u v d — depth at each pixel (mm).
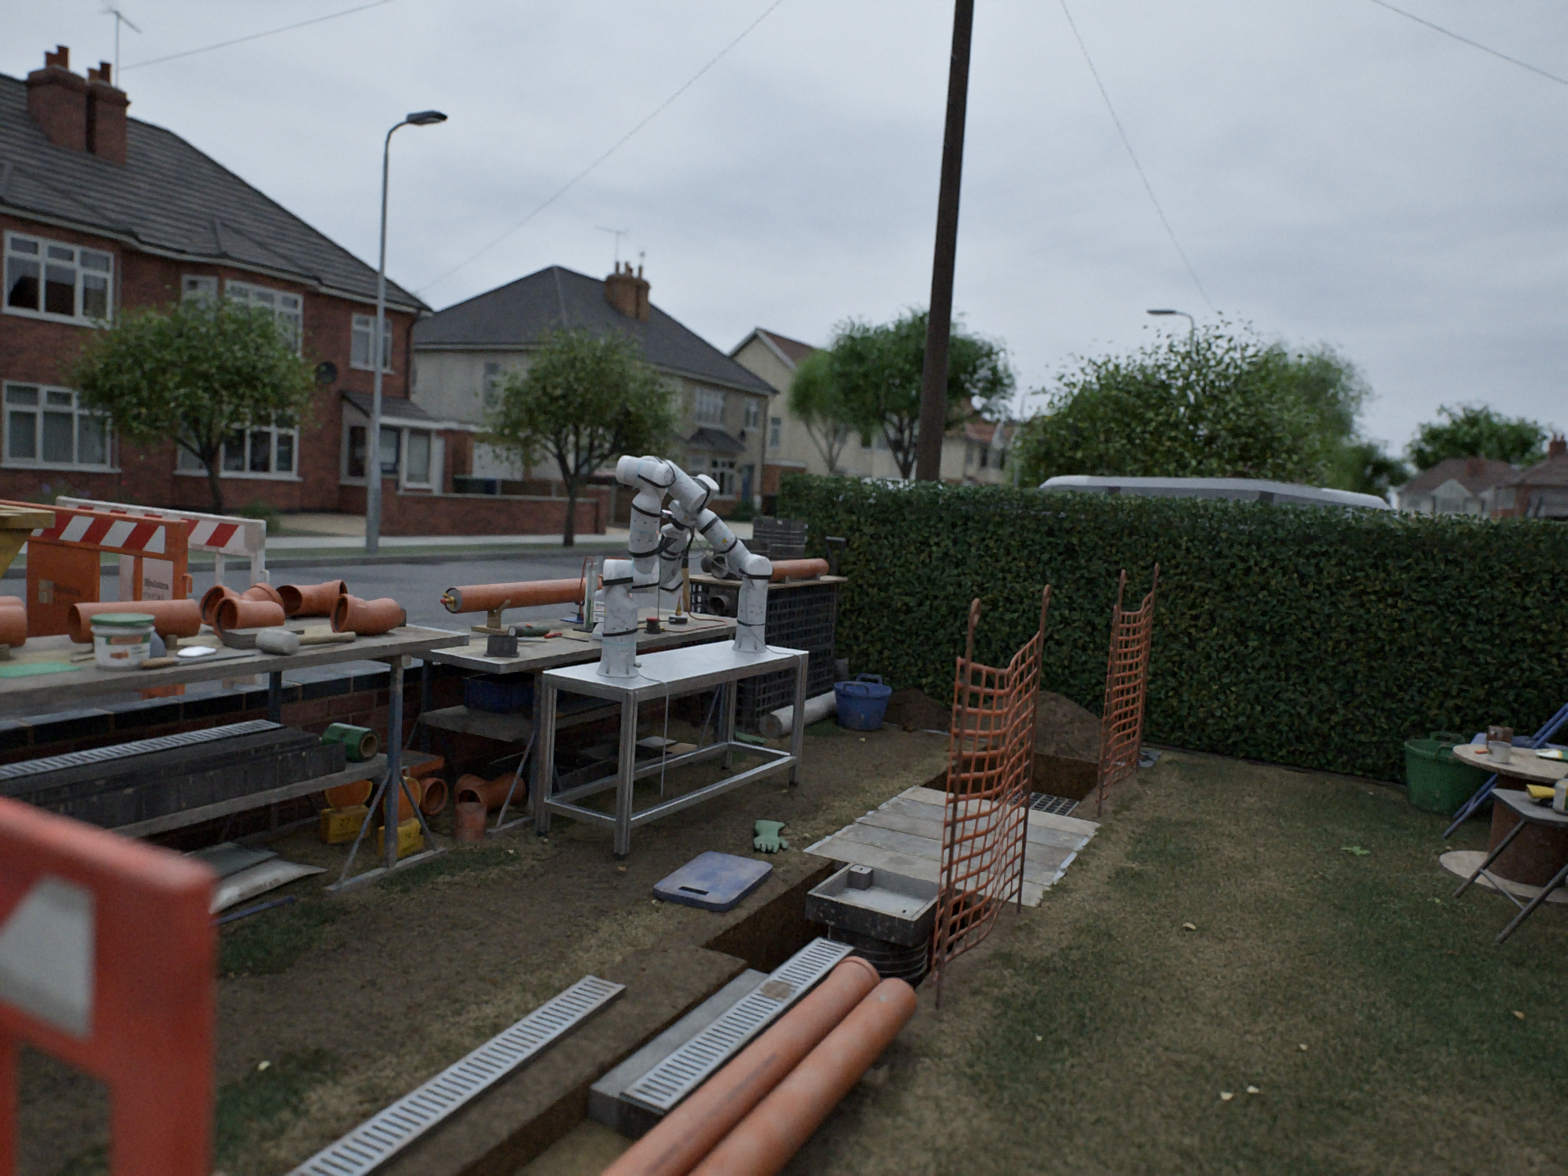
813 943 3213
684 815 4356
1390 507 6969
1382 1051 2768
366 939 3037
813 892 3465
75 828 961
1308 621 5802
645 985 2870
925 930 3393
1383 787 5644
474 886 3454
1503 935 3546
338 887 3305
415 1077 2369
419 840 3746
